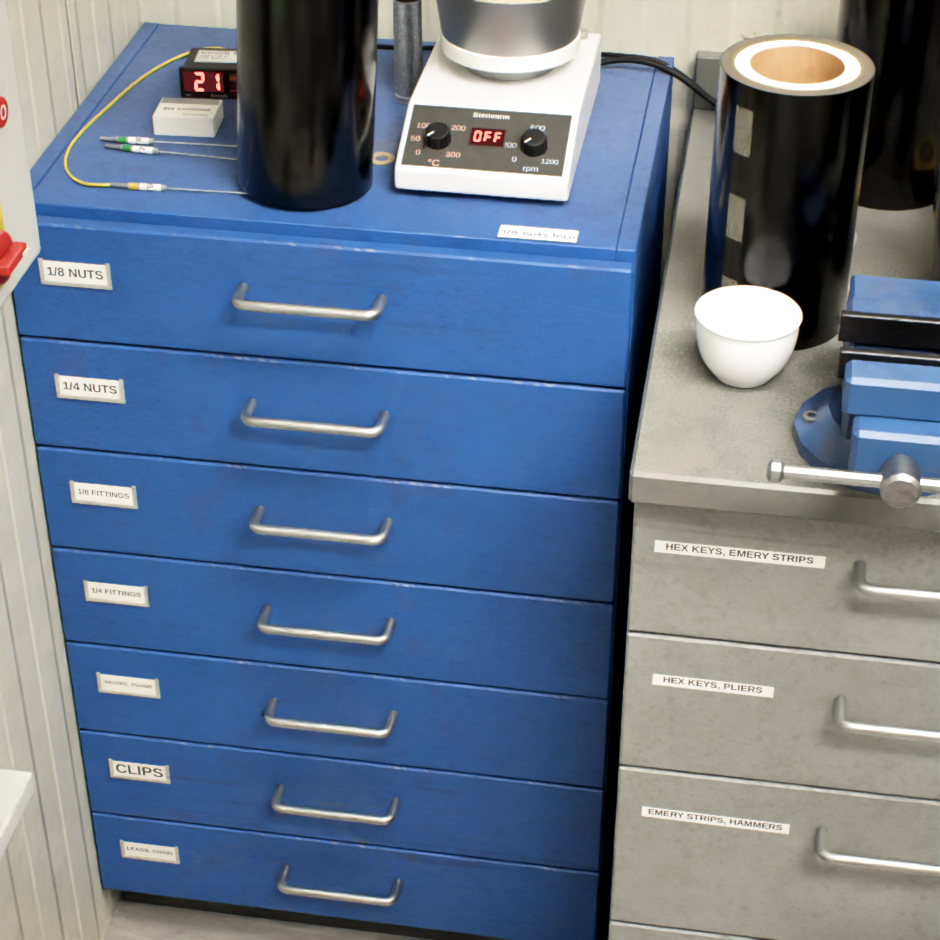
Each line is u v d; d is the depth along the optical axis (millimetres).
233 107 1974
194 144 1899
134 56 2078
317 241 1765
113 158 1879
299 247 1762
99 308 1834
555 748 2055
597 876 2152
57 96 1916
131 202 1804
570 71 1896
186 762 2154
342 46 1709
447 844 2161
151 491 1947
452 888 2199
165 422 1896
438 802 2127
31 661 1992
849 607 1616
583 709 2018
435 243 1760
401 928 2321
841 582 1603
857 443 1430
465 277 1753
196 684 2085
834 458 1530
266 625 1979
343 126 1752
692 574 1623
